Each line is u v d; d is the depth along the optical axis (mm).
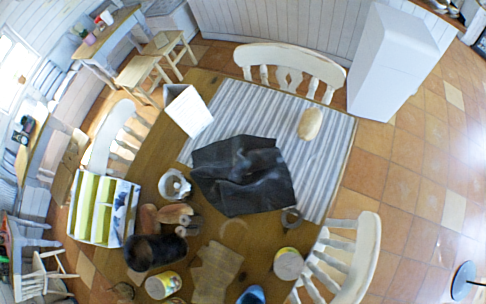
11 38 718
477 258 815
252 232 574
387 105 1180
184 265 567
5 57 760
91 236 491
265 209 586
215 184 621
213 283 512
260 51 699
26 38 904
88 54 1167
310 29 1394
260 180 590
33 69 1210
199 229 585
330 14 1166
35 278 921
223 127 697
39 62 1259
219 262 542
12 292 588
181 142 707
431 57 658
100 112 1932
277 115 680
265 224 576
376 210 1197
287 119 670
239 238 573
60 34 1359
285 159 628
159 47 1402
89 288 1280
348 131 624
